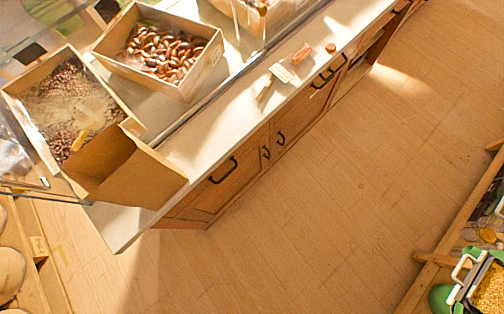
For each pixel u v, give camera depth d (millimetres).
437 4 1763
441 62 1583
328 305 1146
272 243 1264
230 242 1281
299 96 777
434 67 1574
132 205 427
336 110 1514
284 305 1160
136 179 380
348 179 1354
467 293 613
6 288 1074
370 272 1182
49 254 1309
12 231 1244
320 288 1174
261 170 1191
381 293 1148
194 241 1297
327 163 1396
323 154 1417
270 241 1268
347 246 1232
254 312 1158
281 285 1191
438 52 1613
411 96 1510
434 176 1324
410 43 1657
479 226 1067
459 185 1298
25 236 1250
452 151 1366
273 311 1154
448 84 1521
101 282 1258
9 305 1118
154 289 1227
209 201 903
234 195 1156
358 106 1513
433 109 1468
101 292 1241
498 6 1720
